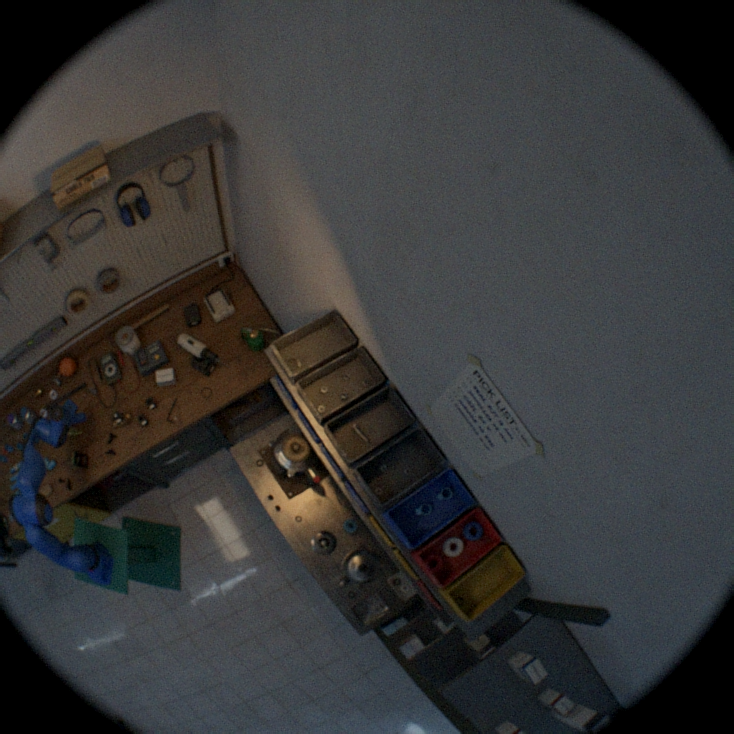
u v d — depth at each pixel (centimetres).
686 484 38.2
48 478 141.2
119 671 168.5
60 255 115.7
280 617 211.5
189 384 172.3
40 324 132.5
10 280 102.4
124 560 147.2
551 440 62.9
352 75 54.0
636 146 26.1
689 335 31.6
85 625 177.9
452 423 91.2
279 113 81.9
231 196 154.3
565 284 45.4
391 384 111.4
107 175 90.2
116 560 146.2
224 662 191.2
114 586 140.3
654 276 32.9
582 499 61.4
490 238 52.9
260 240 149.1
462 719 57.5
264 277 171.7
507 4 24.9
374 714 187.0
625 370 42.6
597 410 50.2
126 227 131.1
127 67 73.2
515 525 88.3
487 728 70.4
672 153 22.9
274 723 174.7
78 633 172.9
